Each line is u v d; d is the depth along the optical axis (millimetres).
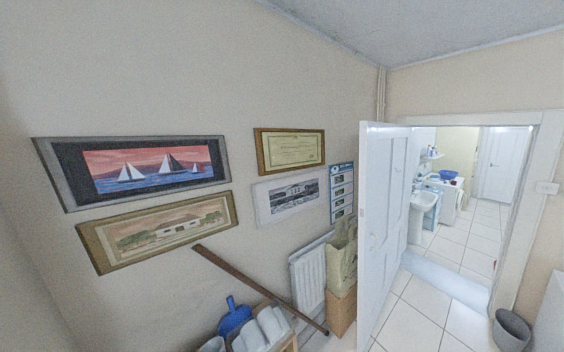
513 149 2999
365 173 729
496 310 1100
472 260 1758
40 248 406
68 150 408
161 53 501
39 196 396
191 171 583
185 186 576
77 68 407
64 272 436
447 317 1216
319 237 1135
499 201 3256
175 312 619
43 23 370
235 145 682
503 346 1016
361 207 778
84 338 475
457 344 1062
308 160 953
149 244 534
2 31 342
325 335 1084
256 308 830
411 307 1281
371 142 734
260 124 741
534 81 889
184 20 526
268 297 813
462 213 2764
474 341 1079
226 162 651
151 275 557
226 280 734
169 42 510
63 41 389
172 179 551
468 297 1361
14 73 356
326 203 1136
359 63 1170
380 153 876
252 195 756
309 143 940
